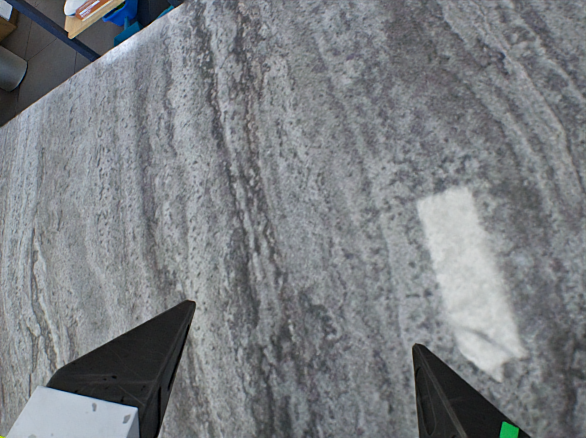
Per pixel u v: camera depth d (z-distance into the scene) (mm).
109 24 2197
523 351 180
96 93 399
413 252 216
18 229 400
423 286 209
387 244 224
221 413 241
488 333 189
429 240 214
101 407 79
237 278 262
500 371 182
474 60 229
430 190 221
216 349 255
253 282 256
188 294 277
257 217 268
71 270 341
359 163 245
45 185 397
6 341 360
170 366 113
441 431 116
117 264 317
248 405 235
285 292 244
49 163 405
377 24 267
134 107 362
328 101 268
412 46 250
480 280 197
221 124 306
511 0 228
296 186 261
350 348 217
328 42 281
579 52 202
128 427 77
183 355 265
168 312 134
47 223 377
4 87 2518
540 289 184
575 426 162
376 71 257
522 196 198
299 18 300
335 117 262
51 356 325
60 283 344
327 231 242
